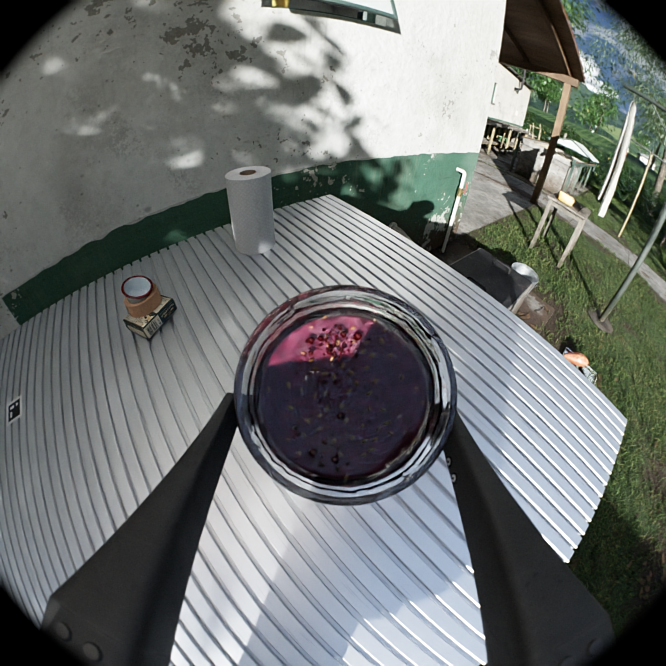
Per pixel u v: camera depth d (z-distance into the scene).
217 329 0.627
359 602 0.296
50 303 0.731
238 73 0.705
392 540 0.365
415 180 1.650
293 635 0.253
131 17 0.337
